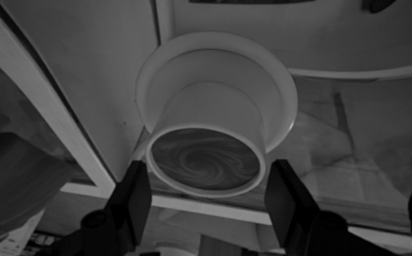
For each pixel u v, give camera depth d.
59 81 0.238
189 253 4.340
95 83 0.308
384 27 0.492
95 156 0.334
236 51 0.149
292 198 0.094
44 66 0.222
